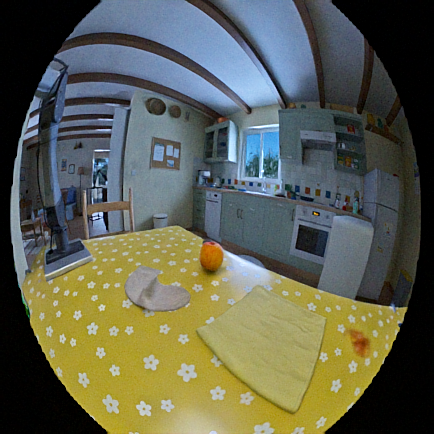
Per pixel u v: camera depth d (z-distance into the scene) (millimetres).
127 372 84
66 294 123
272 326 191
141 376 89
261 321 205
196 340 171
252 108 2486
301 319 191
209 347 155
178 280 314
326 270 729
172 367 119
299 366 104
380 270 563
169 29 701
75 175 2817
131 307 198
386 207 551
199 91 2073
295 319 195
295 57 880
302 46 658
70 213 2371
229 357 140
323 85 976
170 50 1014
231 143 2691
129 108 2001
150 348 137
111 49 595
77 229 2066
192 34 838
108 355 90
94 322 124
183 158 2832
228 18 603
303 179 1943
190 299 260
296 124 1651
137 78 1398
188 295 265
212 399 84
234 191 2289
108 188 1774
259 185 2576
